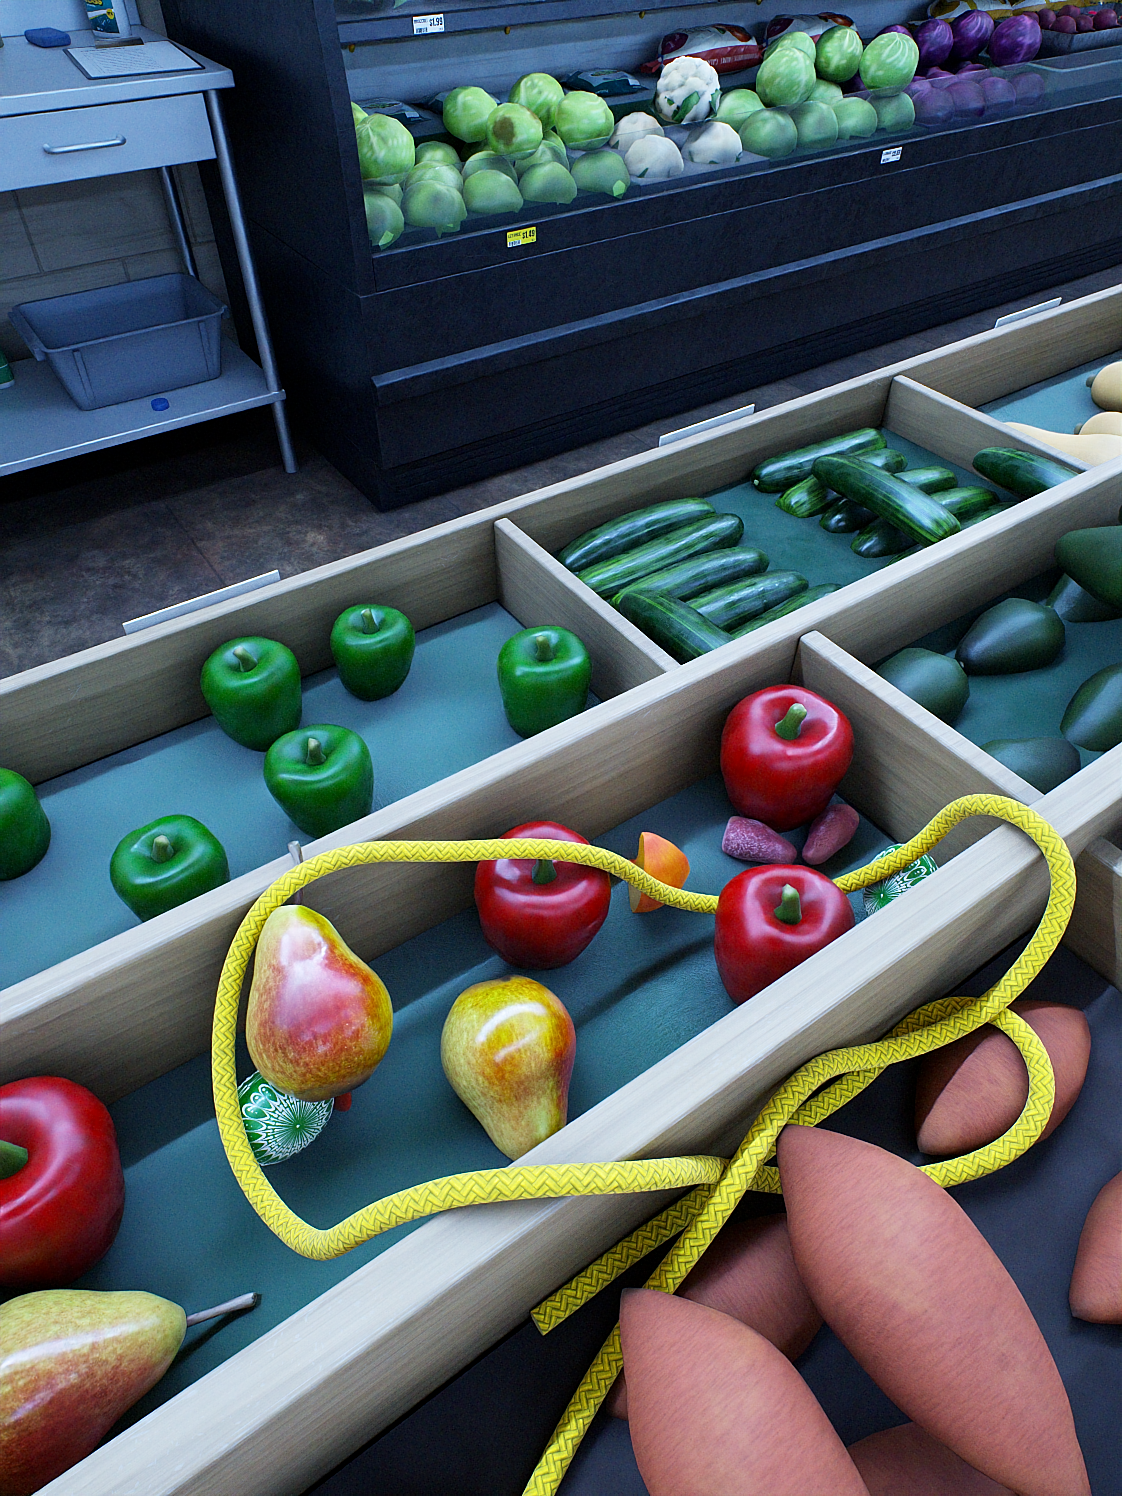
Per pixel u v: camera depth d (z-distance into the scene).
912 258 2.947
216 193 2.483
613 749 0.591
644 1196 0.411
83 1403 0.373
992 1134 0.453
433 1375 0.385
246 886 0.484
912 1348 0.334
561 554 1.009
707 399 2.863
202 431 2.717
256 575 2.232
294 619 0.884
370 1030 0.445
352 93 2.508
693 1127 0.390
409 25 2.090
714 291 2.537
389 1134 0.500
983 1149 0.447
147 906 0.664
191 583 2.207
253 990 0.452
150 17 2.280
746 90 2.706
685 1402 0.322
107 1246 0.444
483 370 2.265
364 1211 0.361
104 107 1.855
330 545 2.322
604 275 2.332
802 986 0.413
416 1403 0.396
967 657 0.709
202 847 0.683
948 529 0.957
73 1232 0.410
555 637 0.842
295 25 1.761
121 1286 0.449
